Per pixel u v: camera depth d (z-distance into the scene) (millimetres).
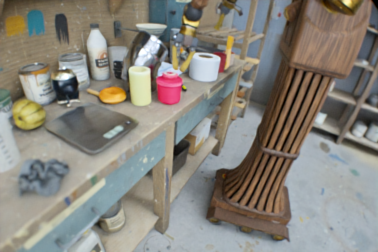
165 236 1234
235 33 1746
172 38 1112
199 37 1593
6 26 586
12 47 638
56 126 565
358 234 1281
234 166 1808
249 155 1180
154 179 968
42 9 677
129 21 1087
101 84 877
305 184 1684
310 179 1738
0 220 330
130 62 748
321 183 1704
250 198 1190
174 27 1246
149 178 1370
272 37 2414
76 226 492
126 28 1006
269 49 2503
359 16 547
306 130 874
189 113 887
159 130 658
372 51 1846
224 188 1306
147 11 1175
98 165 480
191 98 830
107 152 521
